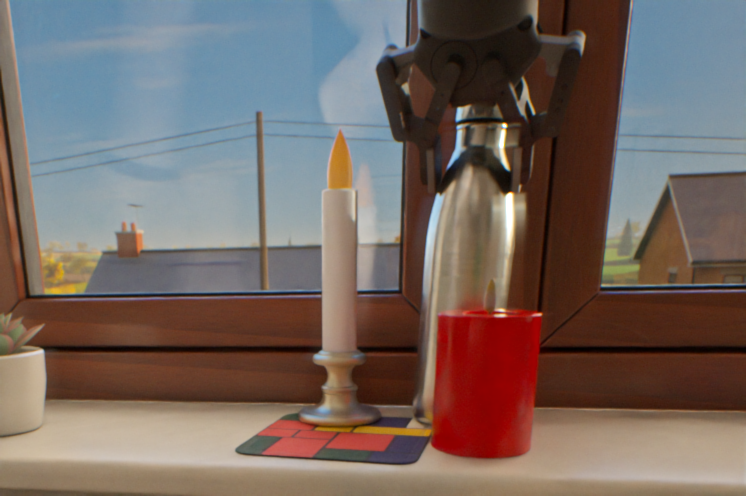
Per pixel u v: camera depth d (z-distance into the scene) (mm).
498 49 466
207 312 721
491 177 538
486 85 486
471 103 500
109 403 751
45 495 593
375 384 699
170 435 607
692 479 458
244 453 539
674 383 645
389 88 507
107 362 747
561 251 640
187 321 728
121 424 652
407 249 665
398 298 680
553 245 639
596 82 594
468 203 541
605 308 647
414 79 620
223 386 730
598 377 656
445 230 554
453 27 441
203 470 517
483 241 545
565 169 619
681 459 502
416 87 622
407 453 528
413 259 667
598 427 600
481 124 533
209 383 732
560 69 463
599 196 620
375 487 492
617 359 648
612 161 610
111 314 742
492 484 476
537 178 615
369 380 698
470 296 559
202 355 724
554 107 483
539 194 619
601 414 647
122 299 735
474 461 509
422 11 452
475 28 437
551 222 634
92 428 639
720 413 640
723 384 637
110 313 742
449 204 550
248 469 511
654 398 652
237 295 726
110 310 741
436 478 484
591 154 611
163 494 527
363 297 687
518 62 468
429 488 485
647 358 642
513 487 474
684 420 617
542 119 499
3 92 708
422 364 599
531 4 438
